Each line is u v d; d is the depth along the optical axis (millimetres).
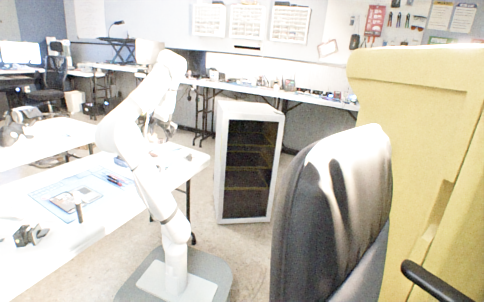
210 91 3714
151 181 659
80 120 4010
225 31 3387
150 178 654
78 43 4502
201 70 3298
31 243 668
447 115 736
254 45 3226
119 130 543
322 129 3248
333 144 382
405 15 2539
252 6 2999
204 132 3705
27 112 2272
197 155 1455
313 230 319
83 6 4222
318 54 3020
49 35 4255
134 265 1391
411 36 2571
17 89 3692
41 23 4080
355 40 2749
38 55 3872
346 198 362
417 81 818
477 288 1008
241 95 3545
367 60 1036
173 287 902
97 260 1385
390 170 545
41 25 4086
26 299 1100
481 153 639
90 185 1000
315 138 3312
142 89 656
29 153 1220
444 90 743
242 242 1692
